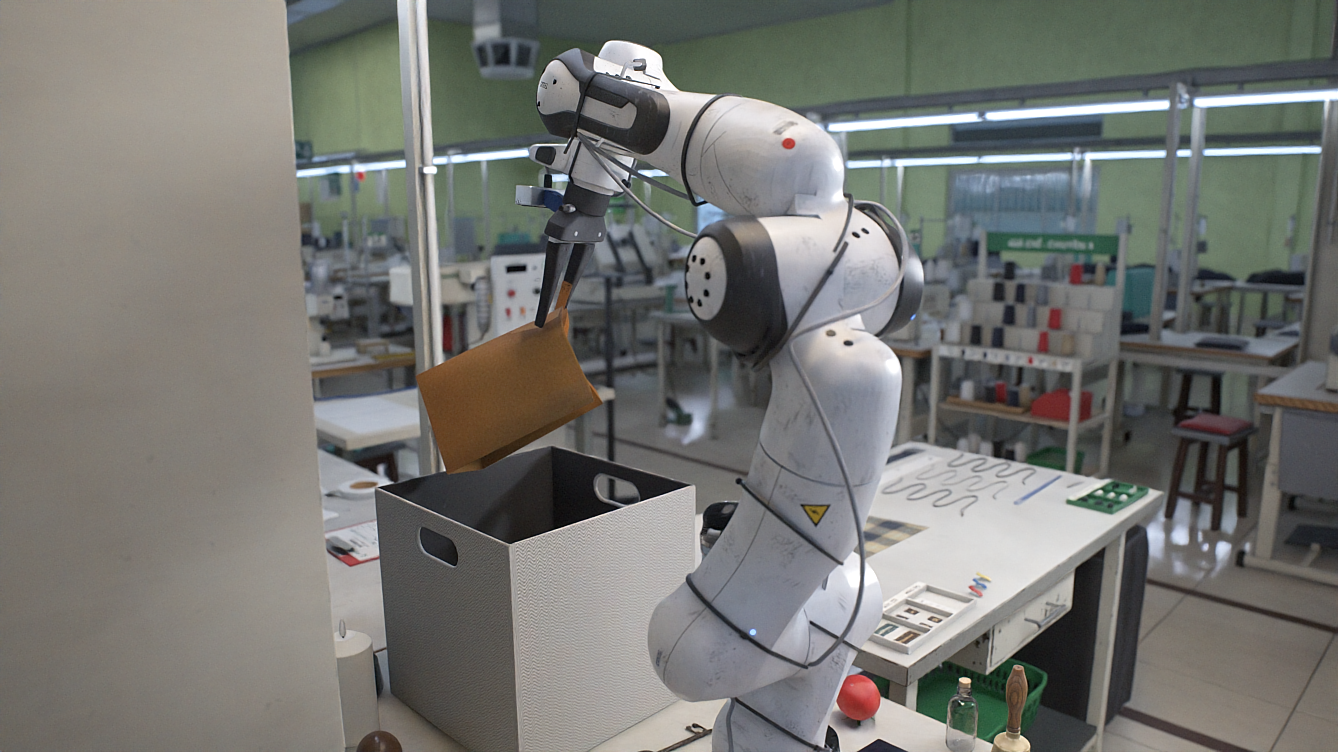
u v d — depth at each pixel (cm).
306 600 73.0
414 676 128.9
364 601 167.9
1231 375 791.0
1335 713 256.6
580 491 148.0
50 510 59.1
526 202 116.0
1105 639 215.9
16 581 58.2
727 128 80.5
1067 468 412.4
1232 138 869.2
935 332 524.9
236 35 63.4
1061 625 235.9
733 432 599.8
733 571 77.9
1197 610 327.3
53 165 56.7
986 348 434.2
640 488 137.5
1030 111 540.5
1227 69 460.3
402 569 126.6
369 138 1666.5
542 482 151.3
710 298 72.2
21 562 58.3
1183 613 325.1
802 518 74.1
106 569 62.1
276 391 69.1
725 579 78.0
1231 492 463.8
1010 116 550.3
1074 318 422.7
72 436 59.5
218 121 63.4
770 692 87.5
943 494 213.3
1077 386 404.0
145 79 59.7
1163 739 247.1
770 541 76.0
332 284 942.9
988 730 218.9
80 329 59.1
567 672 116.2
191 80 61.8
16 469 57.4
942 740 122.5
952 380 774.9
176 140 61.7
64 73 56.4
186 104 61.8
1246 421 416.0
